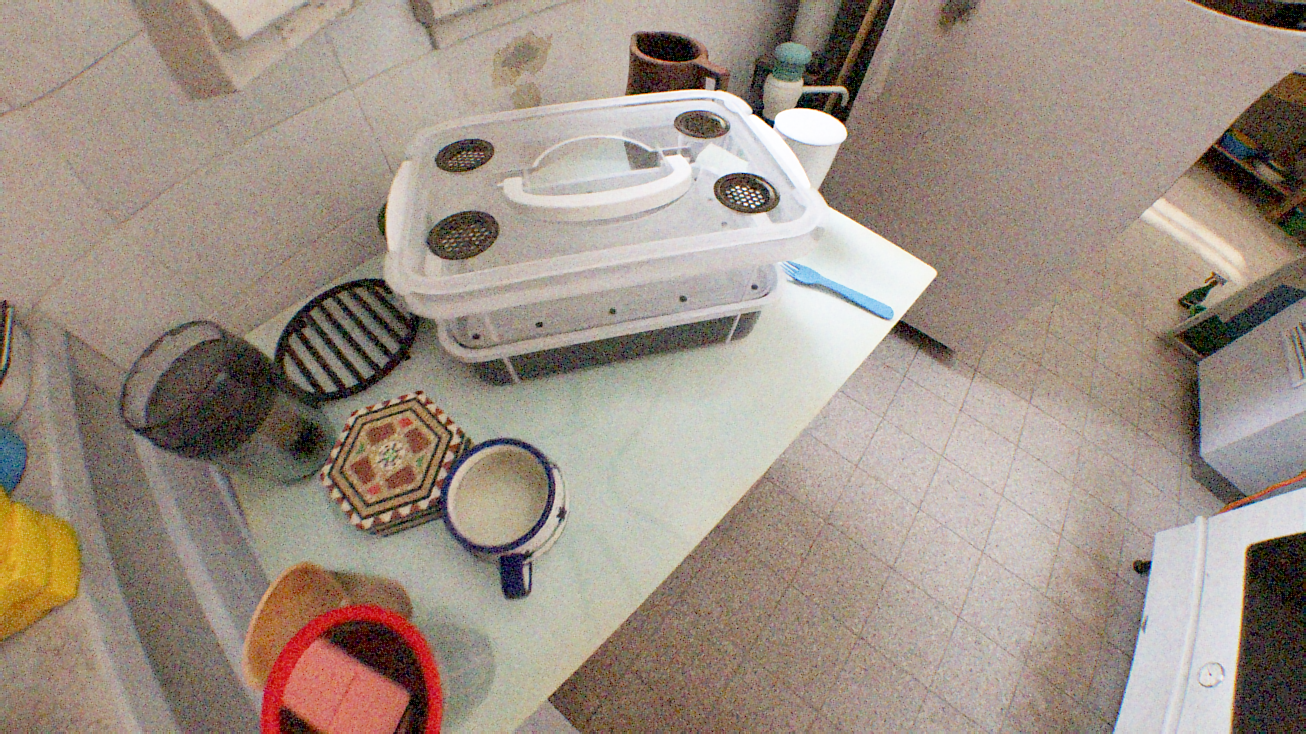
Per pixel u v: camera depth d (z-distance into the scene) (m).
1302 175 2.038
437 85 0.527
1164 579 0.826
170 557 0.321
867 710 0.862
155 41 0.135
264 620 0.249
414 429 0.366
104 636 0.168
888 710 0.860
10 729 0.133
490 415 0.420
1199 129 0.541
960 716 0.844
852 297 0.493
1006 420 1.238
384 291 0.509
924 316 1.246
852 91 1.183
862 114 0.974
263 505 0.368
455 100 0.567
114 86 0.256
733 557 1.041
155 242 0.369
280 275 0.508
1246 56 0.425
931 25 0.753
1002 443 1.197
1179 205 1.974
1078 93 0.661
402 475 0.344
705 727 0.853
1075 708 0.828
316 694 0.181
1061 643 0.909
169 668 0.233
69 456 0.234
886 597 0.986
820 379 0.443
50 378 0.257
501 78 0.601
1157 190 0.661
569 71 0.691
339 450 0.355
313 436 0.354
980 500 1.108
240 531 0.422
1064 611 0.948
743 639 0.944
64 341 0.307
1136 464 1.152
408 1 0.433
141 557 0.287
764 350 0.462
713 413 0.422
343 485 0.338
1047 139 0.752
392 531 0.350
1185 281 1.618
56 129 0.226
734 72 1.107
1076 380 1.317
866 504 1.108
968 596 0.980
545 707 0.726
